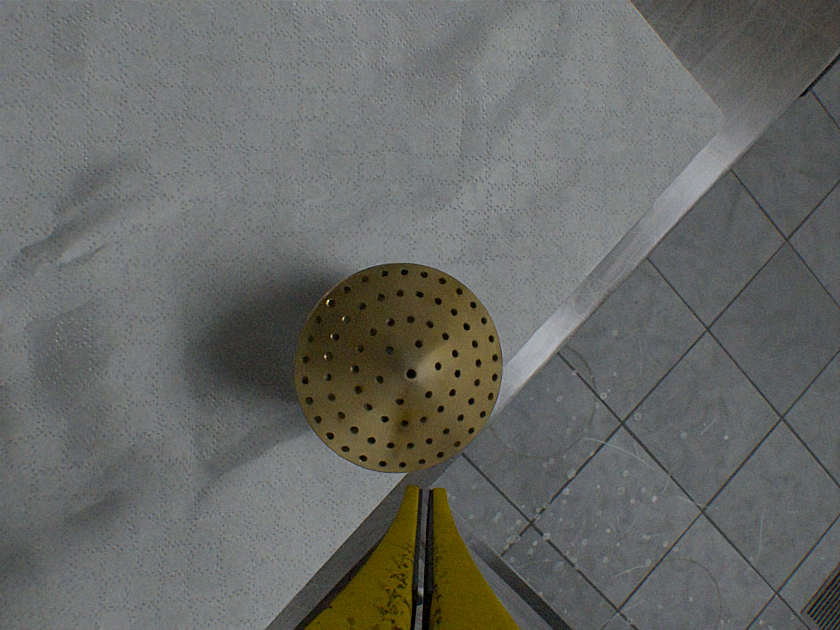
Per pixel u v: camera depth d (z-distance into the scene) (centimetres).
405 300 16.5
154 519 20.6
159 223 20.4
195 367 20.8
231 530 21.1
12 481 19.6
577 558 122.6
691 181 24.9
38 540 19.8
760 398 131.1
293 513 21.6
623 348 123.9
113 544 20.3
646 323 124.9
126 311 20.3
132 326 20.3
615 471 124.0
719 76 25.1
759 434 131.3
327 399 16.3
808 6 25.9
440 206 22.5
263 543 21.4
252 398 21.2
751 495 131.1
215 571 21.0
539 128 23.3
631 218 24.2
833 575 135.9
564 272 23.6
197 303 20.7
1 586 19.6
